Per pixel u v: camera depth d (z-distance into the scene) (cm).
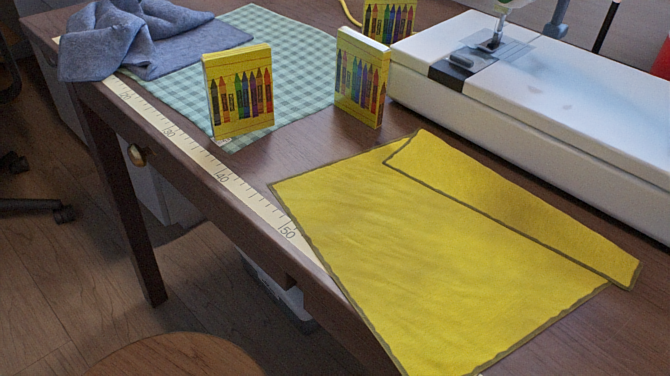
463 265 40.8
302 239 42.3
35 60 211.8
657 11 65.4
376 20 65.2
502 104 47.8
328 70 65.1
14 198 134.6
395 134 54.8
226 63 47.1
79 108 82.4
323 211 44.9
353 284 38.8
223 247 137.1
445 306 37.6
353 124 55.9
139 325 117.5
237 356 64.8
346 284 38.7
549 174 47.5
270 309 122.5
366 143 53.3
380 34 66.5
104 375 62.1
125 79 61.2
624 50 70.4
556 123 44.6
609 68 53.0
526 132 47.3
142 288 118.7
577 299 38.7
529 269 40.8
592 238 42.6
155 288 117.7
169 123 54.4
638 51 69.2
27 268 128.7
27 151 165.0
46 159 162.3
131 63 61.5
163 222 132.5
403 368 33.8
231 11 78.2
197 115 55.7
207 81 47.3
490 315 37.2
